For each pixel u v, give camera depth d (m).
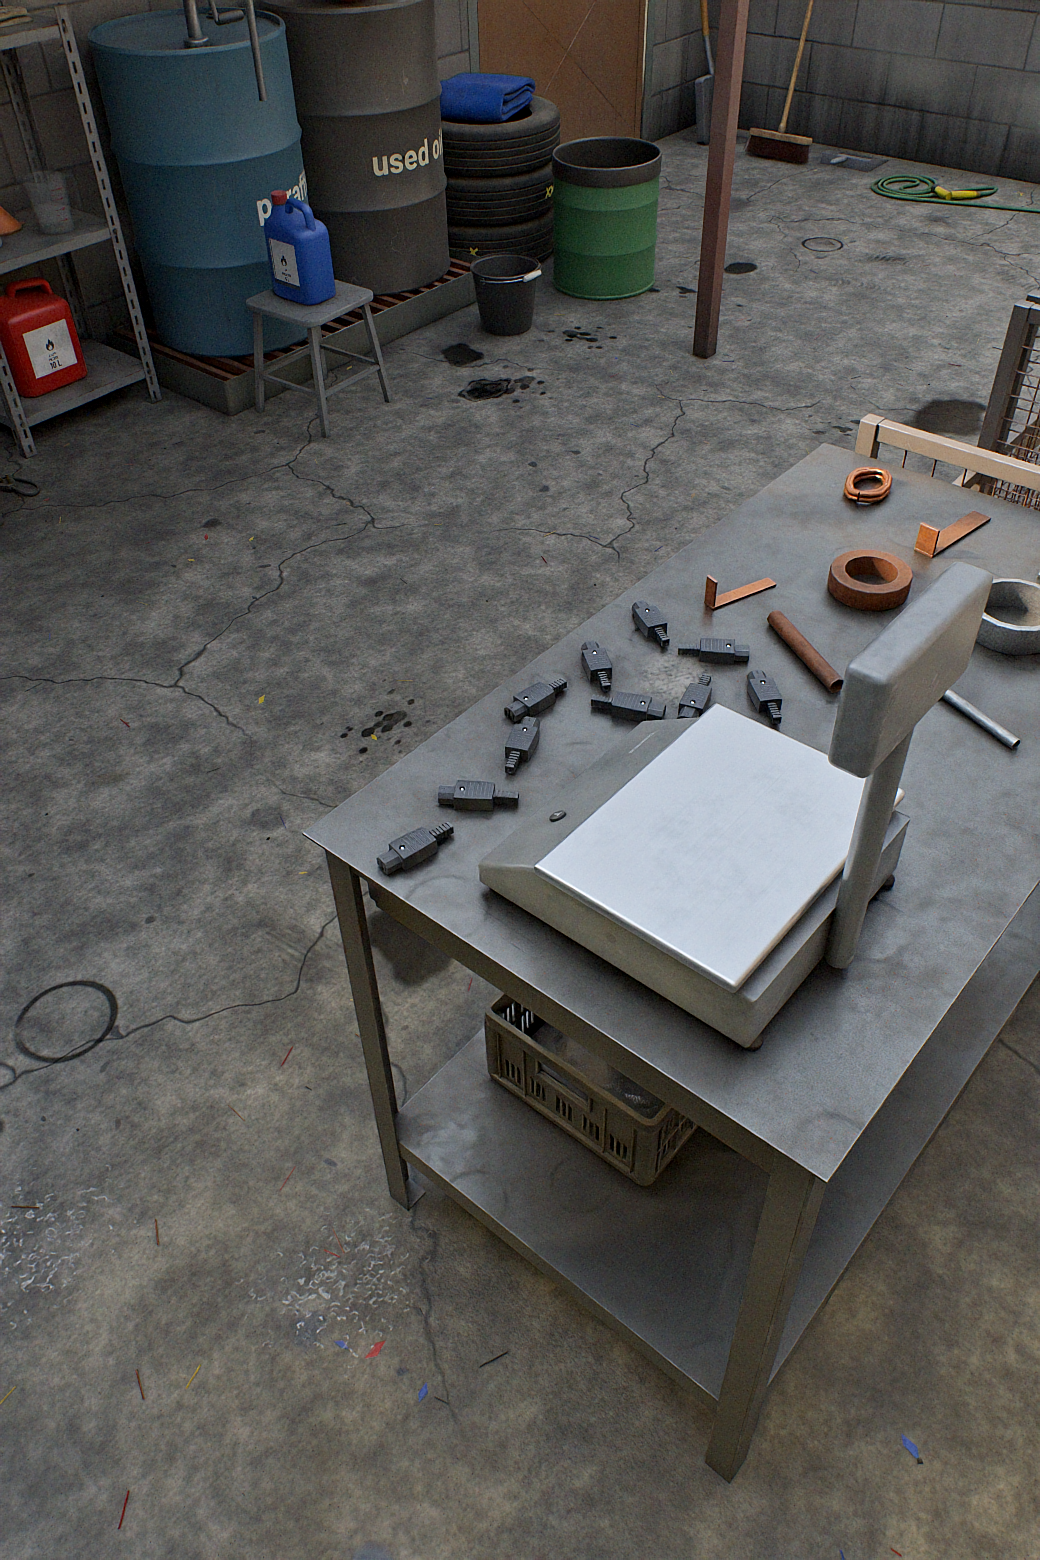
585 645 1.557
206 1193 1.906
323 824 1.348
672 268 4.776
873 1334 1.721
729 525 1.795
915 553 1.725
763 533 1.776
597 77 5.519
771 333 4.291
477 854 1.307
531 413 3.880
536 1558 1.529
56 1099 2.040
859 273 4.682
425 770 1.410
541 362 4.164
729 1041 1.121
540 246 4.792
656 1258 1.605
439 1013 2.149
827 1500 1.569
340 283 3.781
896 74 5.531
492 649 2.948
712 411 3.857
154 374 3.954
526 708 1.469
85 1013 2.170
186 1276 1.808
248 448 3.751
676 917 1.098
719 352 4.185
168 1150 1.963
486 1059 1.841
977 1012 1.883
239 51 3.432
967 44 5.281
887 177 5.453
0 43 3.179
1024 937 1.990
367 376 4.116
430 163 4.157
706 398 3.926
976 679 1.509
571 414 3.868
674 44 5.836
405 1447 1.627
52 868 2.438
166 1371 1.708
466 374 4.108
